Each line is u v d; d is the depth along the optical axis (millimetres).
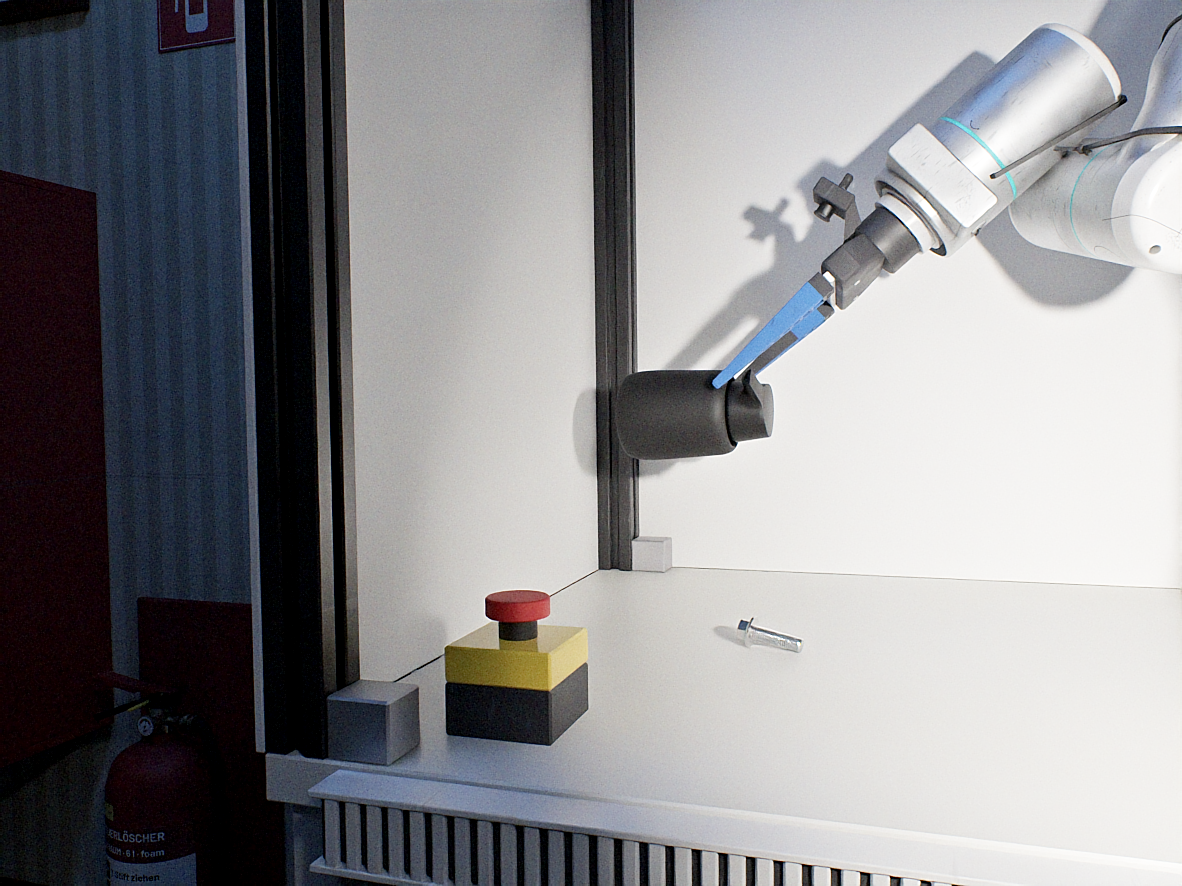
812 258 1086
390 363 690
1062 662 724
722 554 1133
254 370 549
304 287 534
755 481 1117
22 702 1456
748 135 1102
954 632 819
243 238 545
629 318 1120
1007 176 821
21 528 1454
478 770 528
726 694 657
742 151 1104
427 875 497
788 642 760
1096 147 787
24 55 1619
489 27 849
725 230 1115
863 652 759
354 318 646
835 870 431
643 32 1134
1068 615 876
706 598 970
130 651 1604
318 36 538
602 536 1136
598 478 1134
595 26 1111
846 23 1063
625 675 705
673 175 1131
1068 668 708
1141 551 996
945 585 1020
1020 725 588
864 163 1064
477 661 574
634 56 1139
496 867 484
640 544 1124
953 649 765
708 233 1121
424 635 739
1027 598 950
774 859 435
